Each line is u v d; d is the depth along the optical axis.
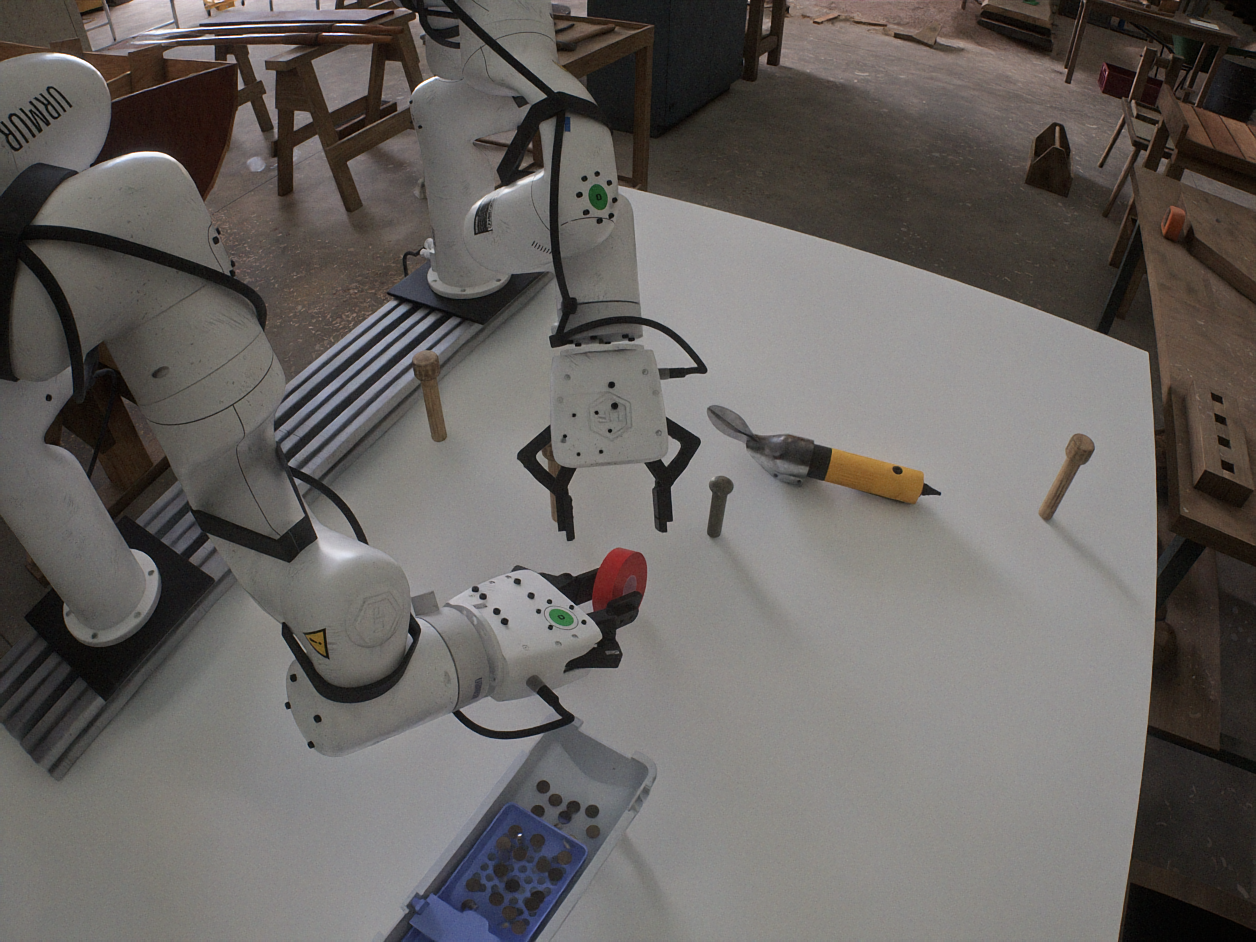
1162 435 1.639
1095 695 0.719
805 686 0.737
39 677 0.647
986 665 0.750
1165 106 2.420
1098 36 7.212
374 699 0.475
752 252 1.309
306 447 0.895
